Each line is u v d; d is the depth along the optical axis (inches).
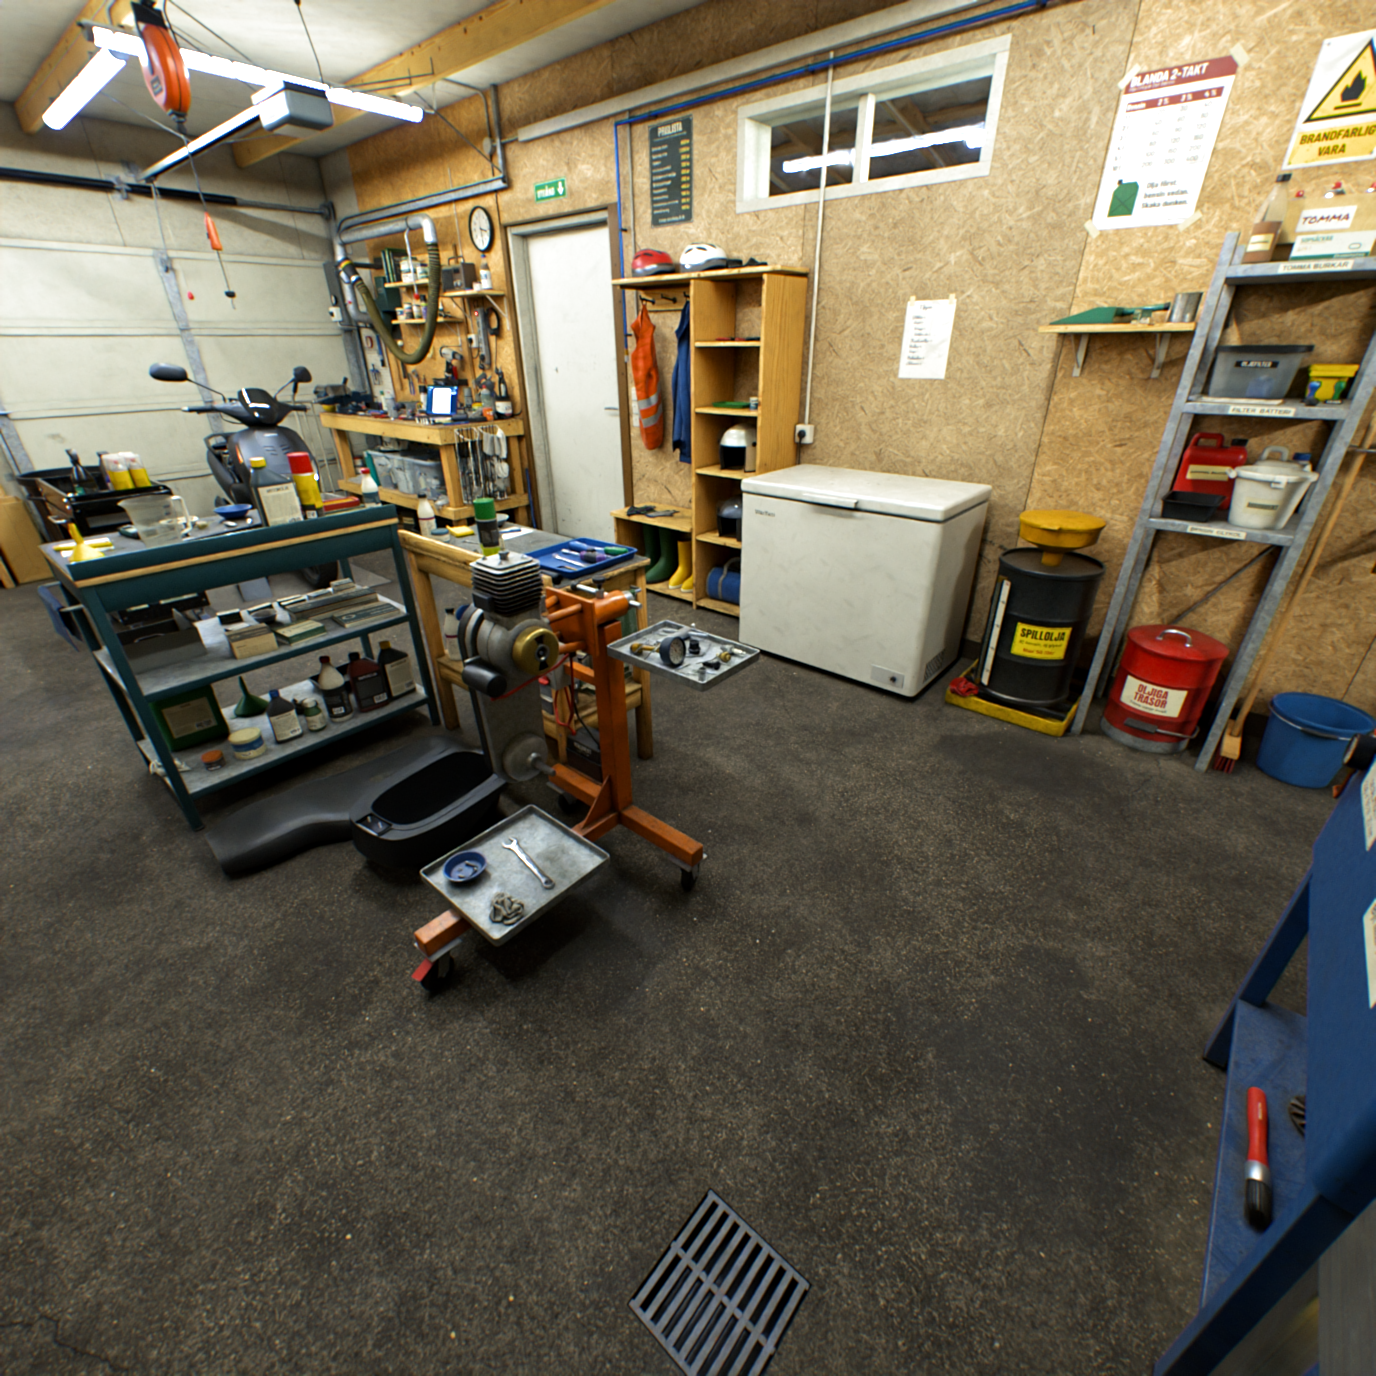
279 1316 41.73
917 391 114.58
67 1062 56.72
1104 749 98.16
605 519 187.21
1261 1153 41.27
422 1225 45.97
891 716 107.37
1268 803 86.46
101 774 94.99
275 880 75.80
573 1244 44.91
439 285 173.24
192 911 71.76
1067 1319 41.23
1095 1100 53.04
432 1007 61.08
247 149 185.05
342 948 67.15
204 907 72.25
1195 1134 50.71
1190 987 62.15
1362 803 39.33
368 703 98.86
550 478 195.50
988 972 63.84
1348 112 73.66
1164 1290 42.43
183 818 85.94
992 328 103.78
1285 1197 40.08
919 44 96.72
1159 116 83.35
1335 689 92.54
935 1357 39.75
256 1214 46.65
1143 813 84.90
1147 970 63.87
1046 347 100.06
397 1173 48.87
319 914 71.20
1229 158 80.83
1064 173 91.39
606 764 73.33
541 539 91.64
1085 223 91.80
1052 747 98.78
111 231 176.81
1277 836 80.75
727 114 118.57
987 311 103.38
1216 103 79.79
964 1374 39.09
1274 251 72.70
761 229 122.16
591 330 164.90
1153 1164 48.90
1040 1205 46.66
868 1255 44.21
